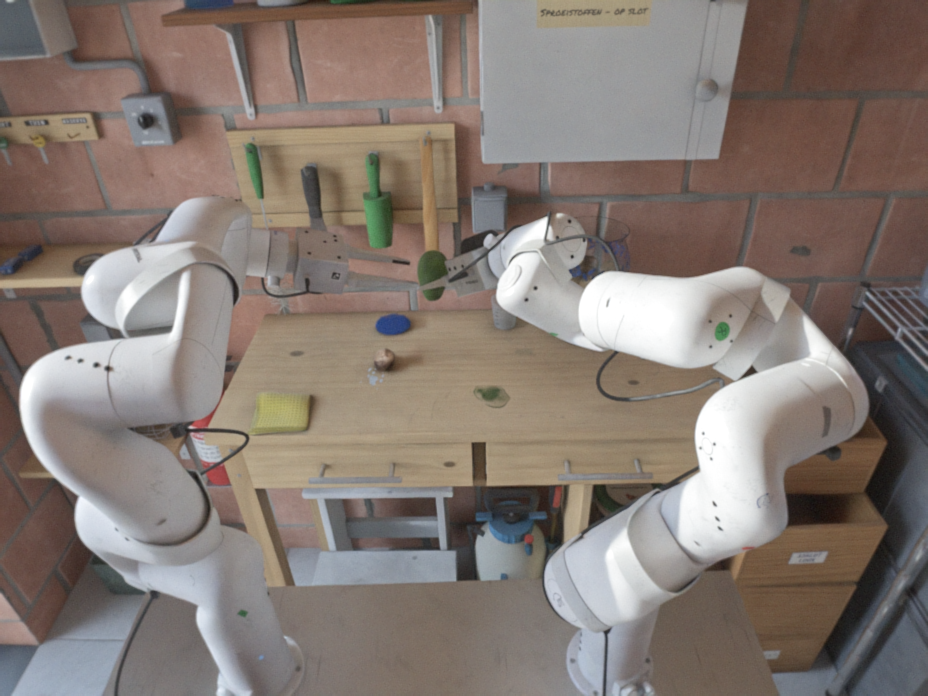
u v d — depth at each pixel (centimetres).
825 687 154.3
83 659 166.0
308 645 97.3
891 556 135.4
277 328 140.3
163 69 115.7
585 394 118.2
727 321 57.2
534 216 131.8
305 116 120.6
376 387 121.8
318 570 159.7
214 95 118.4
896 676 133.5
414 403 117.5
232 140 121.2
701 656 93.8
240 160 123.8
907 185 126.9
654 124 102.2
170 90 117.9
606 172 126.3
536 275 78.7
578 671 91.7
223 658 82.5
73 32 111.5
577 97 100.0
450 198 128.0
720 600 101.4
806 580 135.3
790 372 55.0
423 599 103.5
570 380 121.8
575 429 110.3
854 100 117.6
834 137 121.7
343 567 160.3
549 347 131.1
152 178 127.7
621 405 115.2
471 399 118.0
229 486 162.7
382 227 126.9
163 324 64.8
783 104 118.3
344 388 121.9
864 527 125.5
